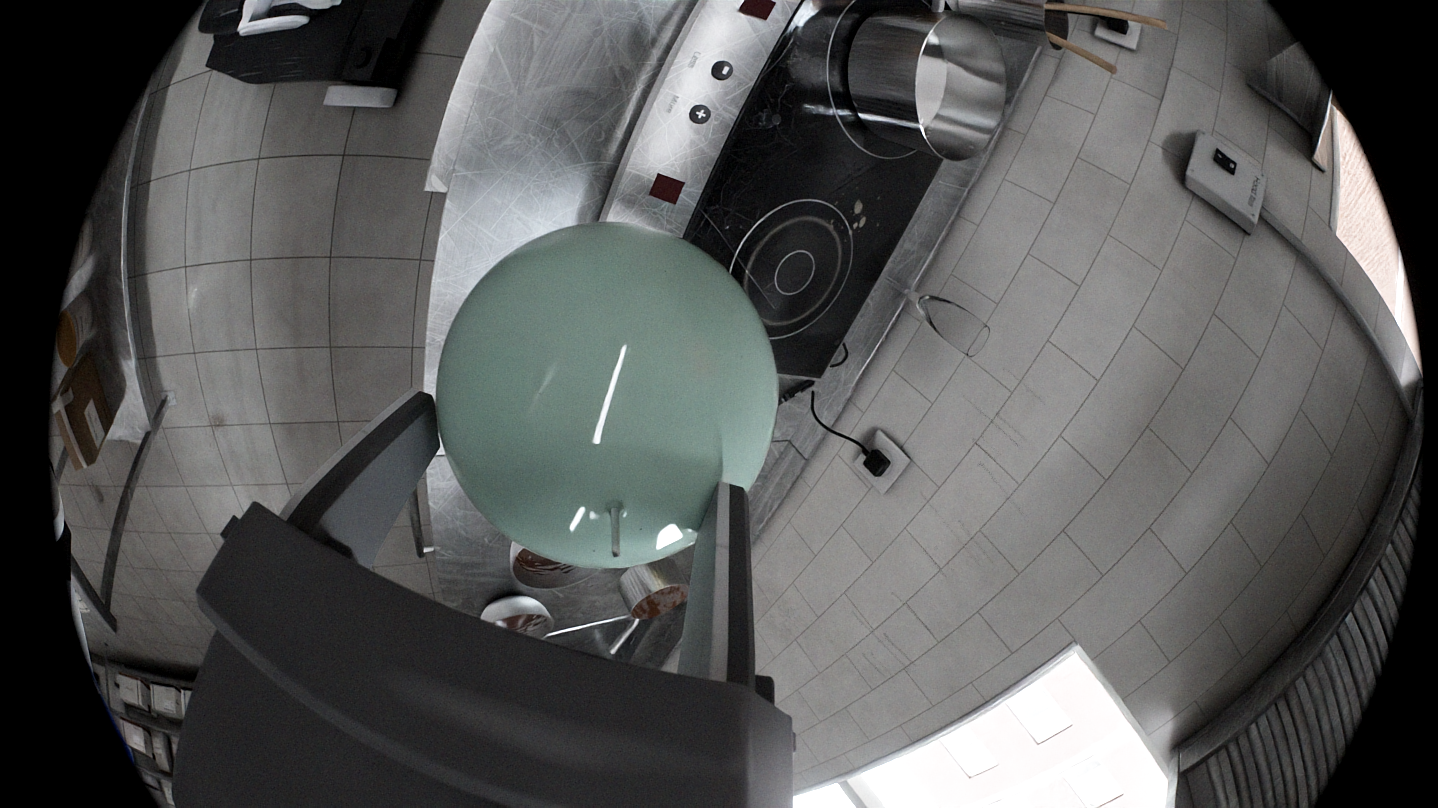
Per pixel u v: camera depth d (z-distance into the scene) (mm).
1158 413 391
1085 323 470
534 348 89
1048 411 525
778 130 355
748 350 115
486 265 368
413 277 981
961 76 354
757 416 119
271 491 979
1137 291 399
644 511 104
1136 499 417
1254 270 232
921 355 688
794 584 922
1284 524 209
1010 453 574
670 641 1304
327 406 1010
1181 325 351
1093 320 460
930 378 677
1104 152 387
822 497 862
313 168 575
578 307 91
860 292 587
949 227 612
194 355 528
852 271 549
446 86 676
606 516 101
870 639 767
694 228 393
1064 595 494
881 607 751
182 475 608
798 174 404
